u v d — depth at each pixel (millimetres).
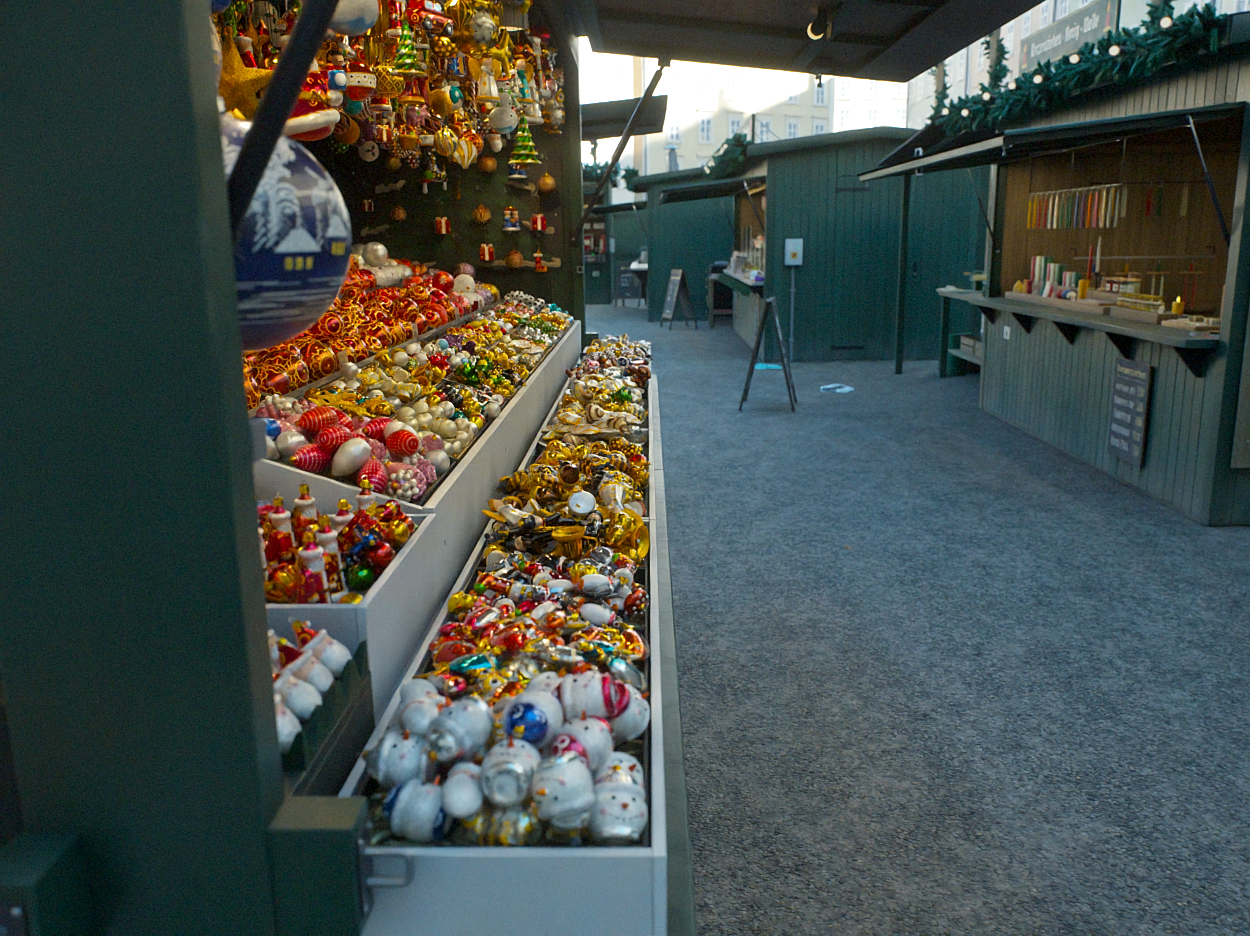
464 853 697
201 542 602
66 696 625
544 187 3795
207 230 567
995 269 8276
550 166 3853
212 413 585
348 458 1228
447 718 759
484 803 741
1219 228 8223
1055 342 6982
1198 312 8370
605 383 2505
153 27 541
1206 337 5067
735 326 15700
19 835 644
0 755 687
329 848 648
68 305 573
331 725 791
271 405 1349
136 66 545
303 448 1243
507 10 2777
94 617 614
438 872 699
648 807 818
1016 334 7719
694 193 13165
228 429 593
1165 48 4675
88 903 653
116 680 622
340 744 811
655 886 697
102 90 548
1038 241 8276
